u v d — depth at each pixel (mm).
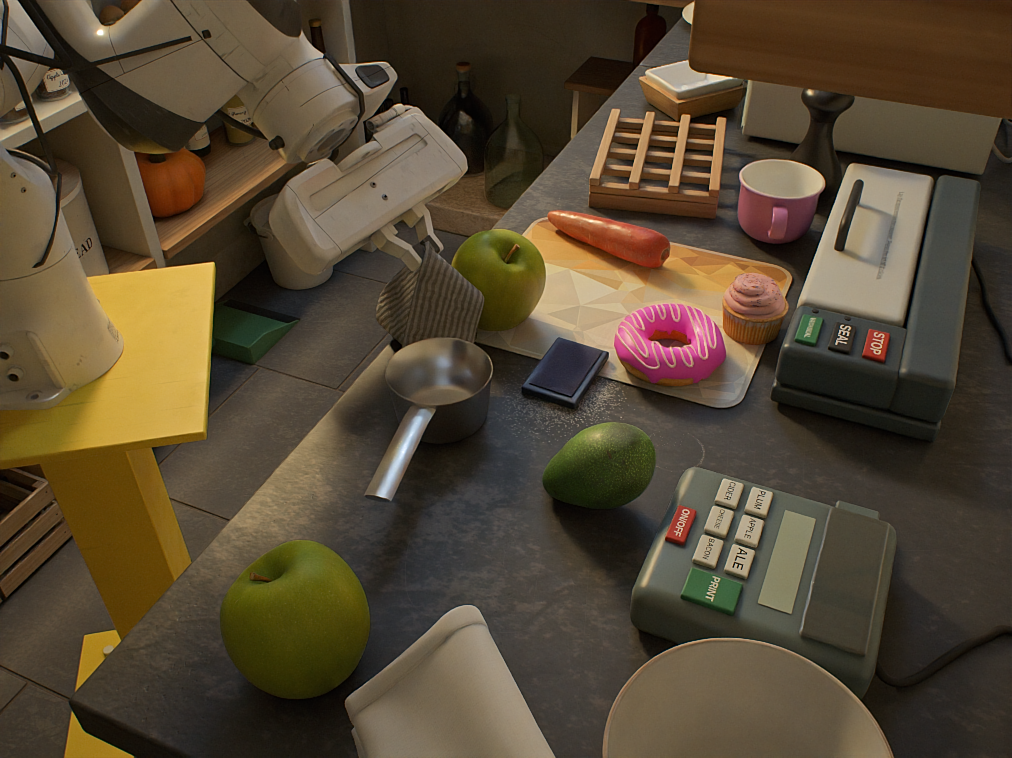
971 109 185
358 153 818
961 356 888
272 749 589
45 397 1009
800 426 815
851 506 718
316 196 801
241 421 2176
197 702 615
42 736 1570
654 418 825
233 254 2581
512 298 869
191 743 593
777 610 612
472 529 728
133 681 628
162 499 1272
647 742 565
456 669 508
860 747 538
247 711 610
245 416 2190
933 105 188
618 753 538
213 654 643
